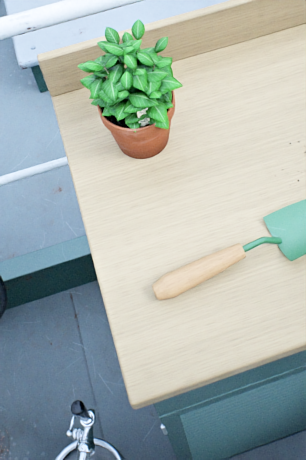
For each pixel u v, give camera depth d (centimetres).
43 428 147.7
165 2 205.0
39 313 164.7
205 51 101.6
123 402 149.6
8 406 151.3
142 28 79.4
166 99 83.0
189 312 76.4
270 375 87.1
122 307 77.5
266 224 81.8
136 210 85.5
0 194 188.3
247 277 78.4
